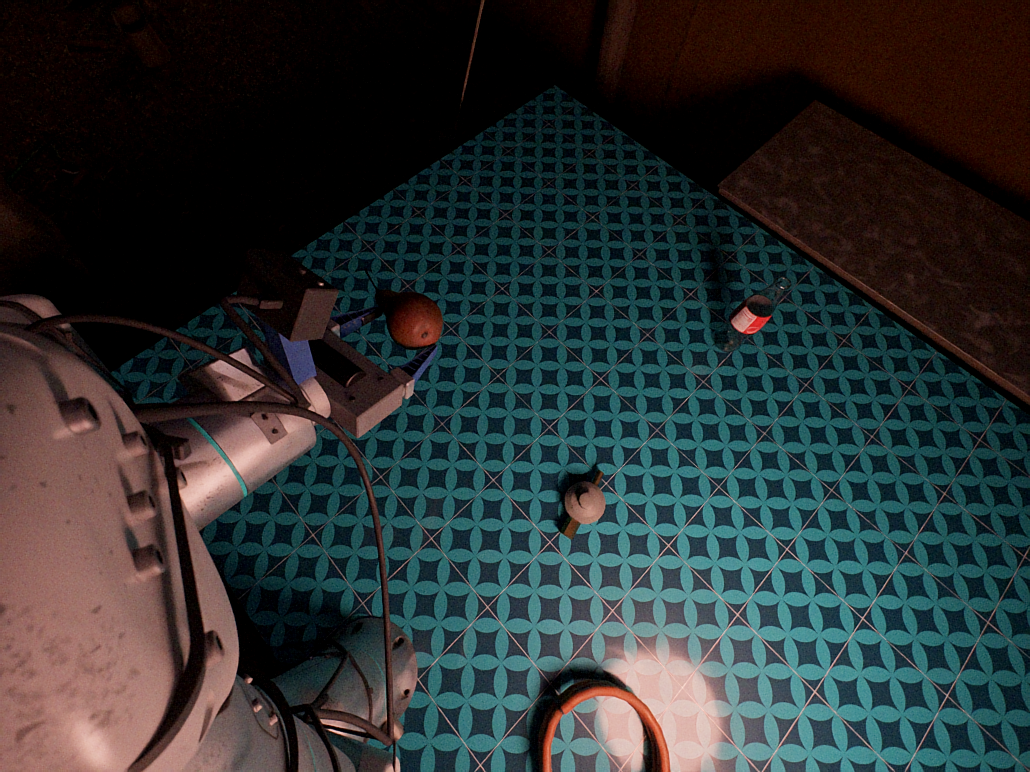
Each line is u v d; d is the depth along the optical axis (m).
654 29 1.699
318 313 0.332
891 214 1.053
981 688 0.673
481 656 0.683
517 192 1.044
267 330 0.346
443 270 0.957
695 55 1.649
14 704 0.052
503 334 0.899
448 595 0.715
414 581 0.722
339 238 0.987
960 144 1.269
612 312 0.921
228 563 0.730
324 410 0.414
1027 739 0.650
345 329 0.498
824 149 1.133
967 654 0.690
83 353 0.342
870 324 0.916
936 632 0.702
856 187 1.084
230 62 2.394
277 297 0.319
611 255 0.977
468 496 0.775
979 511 0.774
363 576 0.724
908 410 0.845
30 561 0.056
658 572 0.731
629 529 0.757
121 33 2.217
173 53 2.426
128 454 0.098
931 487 0.789
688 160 1.966
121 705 0.062
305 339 0.336
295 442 0.377
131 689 0.064
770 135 1.642
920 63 1.223
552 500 0.774
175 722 0.070
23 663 0.053
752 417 0.836
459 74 2.384
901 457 0.809
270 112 2.254
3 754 0.052
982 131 1.219
